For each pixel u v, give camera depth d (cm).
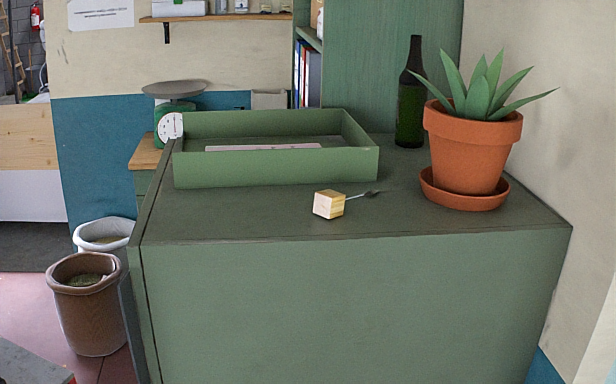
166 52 239.9
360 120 111.0
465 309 73.2
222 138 101.9
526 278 72.5
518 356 79.5
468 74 104.8
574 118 69.1
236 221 69.1
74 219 268.7
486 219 71.6
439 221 70.7
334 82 106.8
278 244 64.4
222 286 66.0
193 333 68.5
